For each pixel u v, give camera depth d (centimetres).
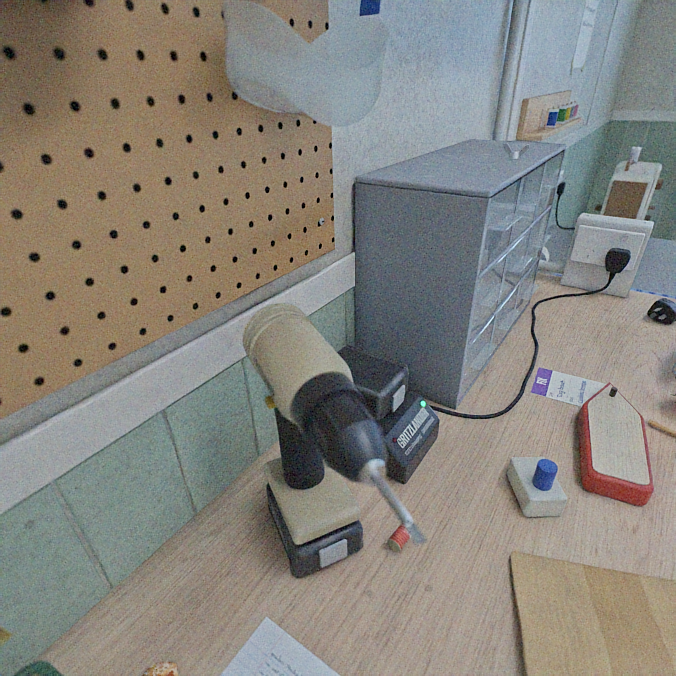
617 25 182.1
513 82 94.5
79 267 28.1
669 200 253.1
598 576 40.3
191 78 30.7
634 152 147.5
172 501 44.1
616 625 36.5
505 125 98.4
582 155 202.2
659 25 224.2
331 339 61.0
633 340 75.8
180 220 33.2
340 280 58.0
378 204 53.6
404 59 56.7
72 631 37.7
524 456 53.6
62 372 29.1
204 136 32.9
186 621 38.2
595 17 143.1
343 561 42.6
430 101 65.8
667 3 219.1
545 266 97.1
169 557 43.4
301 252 46.6
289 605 39.1
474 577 40.9
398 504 23.6
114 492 37.8
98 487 36.4
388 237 54.9
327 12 39.7
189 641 36.8
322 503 40.6
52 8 23.1
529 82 104.0
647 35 228.3
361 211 55.5
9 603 32.8
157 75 28.7
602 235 86.1
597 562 41.9
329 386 29.1
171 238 33.0
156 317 33.9
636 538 43.9
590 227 86.7
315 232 47.6
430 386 61.9
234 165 35.9
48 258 26.4
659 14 222.4
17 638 34.2
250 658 35.6
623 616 37.2
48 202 25.5
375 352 65.1
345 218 55.9
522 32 90.2
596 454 49.7
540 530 44.9
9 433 29.7
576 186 214.9
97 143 26.8
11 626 33.5
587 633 35.7
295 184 42.7
